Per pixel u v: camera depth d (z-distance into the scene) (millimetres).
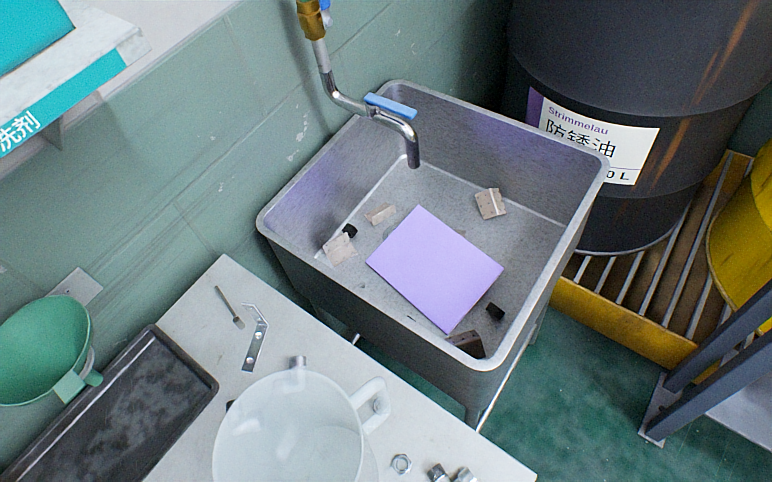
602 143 1092
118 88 591
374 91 1067
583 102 1032
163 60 625
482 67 1523
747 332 996
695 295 1489
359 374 677
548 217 1057
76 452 662
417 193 1154
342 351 701
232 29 694
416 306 967
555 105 1106
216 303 780
